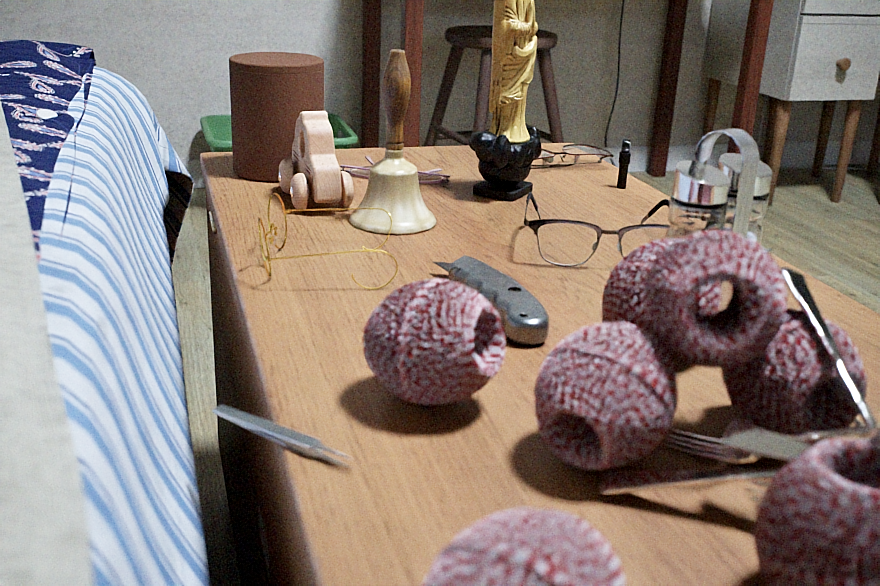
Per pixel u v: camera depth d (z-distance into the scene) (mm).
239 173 1041
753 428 483
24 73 1001
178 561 488
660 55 2911
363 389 598
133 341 588
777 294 502
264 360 630
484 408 582
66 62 1085
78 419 413
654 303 513
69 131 836
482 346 572
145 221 908
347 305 722
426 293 550
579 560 339
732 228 693
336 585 425
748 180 685
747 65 2470
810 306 536
